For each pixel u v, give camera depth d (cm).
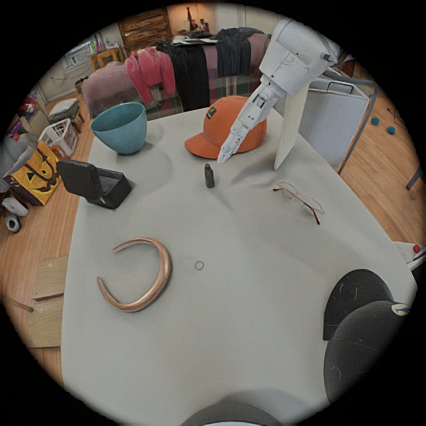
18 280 123.2
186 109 164.3
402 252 70.2
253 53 138.9
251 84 160.6
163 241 44.0
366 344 20.7
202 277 38.4
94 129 58.2
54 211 158.4
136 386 28.7
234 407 18.7
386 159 153.3
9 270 128.8
